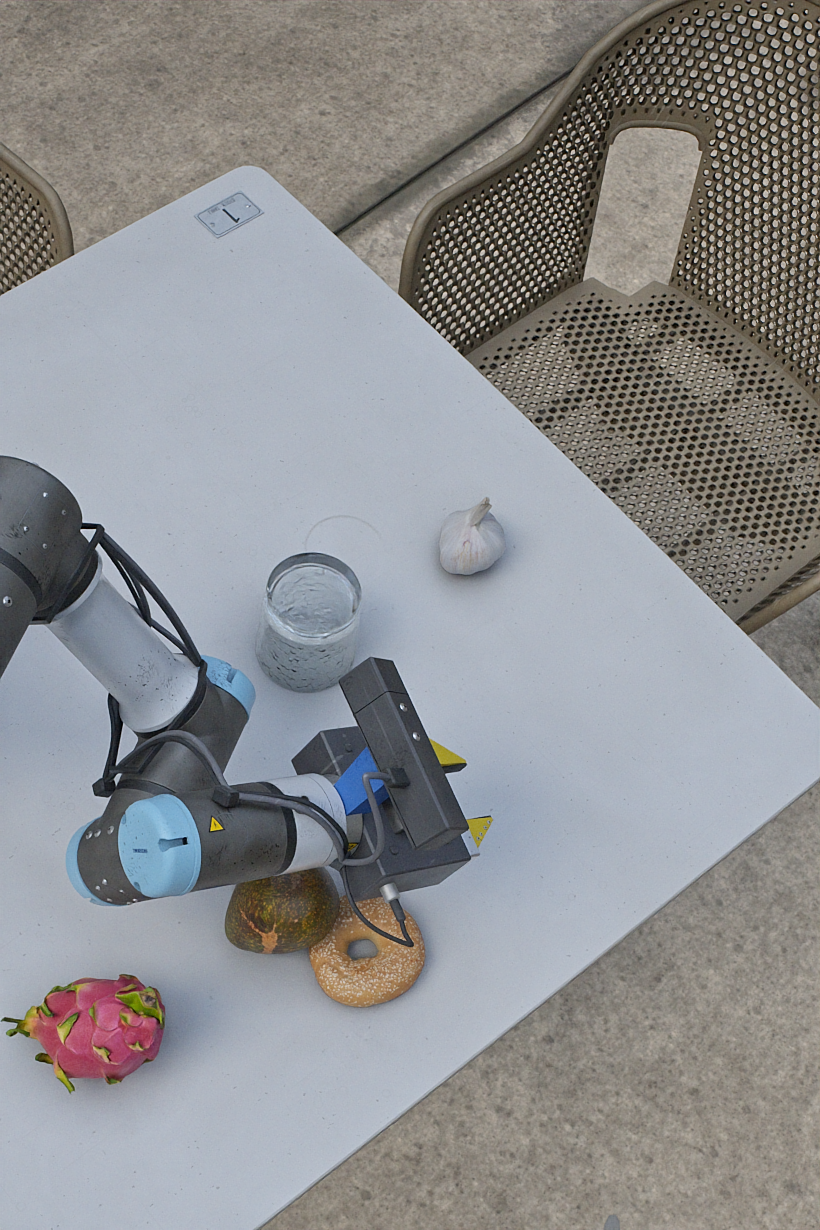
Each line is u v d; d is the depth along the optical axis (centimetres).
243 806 98.9
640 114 165.8
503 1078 194.7
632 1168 191.9
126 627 100.6
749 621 153.3
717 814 126.1
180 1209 112.8
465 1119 192.7
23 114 243.7
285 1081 116.5
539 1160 191.5
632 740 127.9
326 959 117.6
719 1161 192.9
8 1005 117.1
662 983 200.3
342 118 247.4
